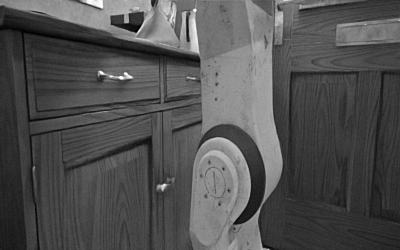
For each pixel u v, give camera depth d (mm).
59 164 499
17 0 731
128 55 664
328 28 1099
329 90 1121
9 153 449
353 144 1094
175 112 911
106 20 1042
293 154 1229
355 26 1042
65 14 872
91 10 971
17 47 419
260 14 406
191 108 1029
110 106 617
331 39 1097
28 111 443
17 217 457
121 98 647
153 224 817
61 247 512
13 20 398
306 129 1186
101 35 559
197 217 410
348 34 1057
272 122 452
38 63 449
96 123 582
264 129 410
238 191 365
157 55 790
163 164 854
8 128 442
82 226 561
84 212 564
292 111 1216
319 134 1159
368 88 1046
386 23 989
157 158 818
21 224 451
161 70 815
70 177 532
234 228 435
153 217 815
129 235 711
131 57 675
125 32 1149
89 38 537
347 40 1061
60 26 468
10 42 410
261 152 382
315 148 1174
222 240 392
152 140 788
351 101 1087
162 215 863
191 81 1011
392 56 995
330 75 1119
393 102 1009
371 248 1094
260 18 406
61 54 489
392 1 980
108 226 634
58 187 500
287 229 1275
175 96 900
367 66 1040
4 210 483
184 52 913
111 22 1003
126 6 1146
